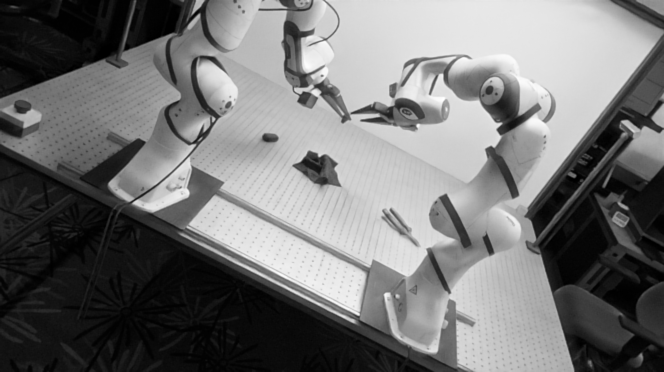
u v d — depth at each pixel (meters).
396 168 2.381
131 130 1.705
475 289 1.848
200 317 2.333
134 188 1.385
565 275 3.596
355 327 1.440
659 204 3.223
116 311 2.171
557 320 1.925
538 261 2.252
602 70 2.275
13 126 1.433
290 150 2.073
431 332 1.420
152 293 2.324
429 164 2.593
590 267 3.352
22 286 2.078
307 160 1.997
